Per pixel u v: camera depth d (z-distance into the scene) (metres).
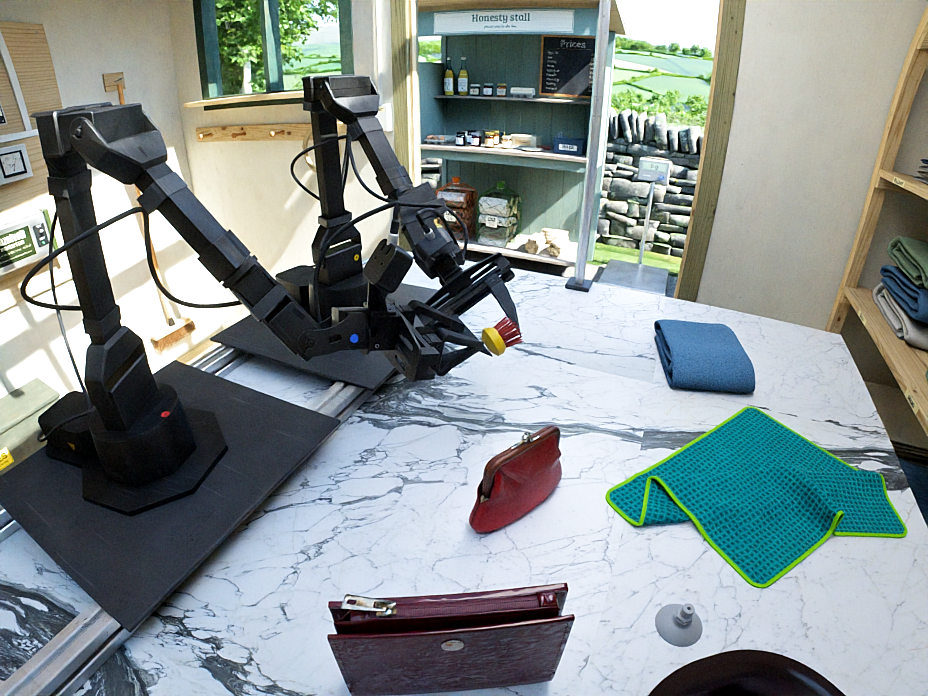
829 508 0.528
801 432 0.716
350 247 0.900
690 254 1.486
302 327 0.498
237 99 1.830
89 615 0.397
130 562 0.454
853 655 0.393
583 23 2.590
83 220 0.432
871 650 0.395
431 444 0.710
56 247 1.655
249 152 2.061
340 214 0.864
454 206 3.731
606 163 3.957
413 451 0.696
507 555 0.543
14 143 1.446
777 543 0.530
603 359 0.915
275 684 0.400
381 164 0.723
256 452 0.620
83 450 0.569
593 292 1.184
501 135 3.469
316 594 0.492
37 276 1.666
